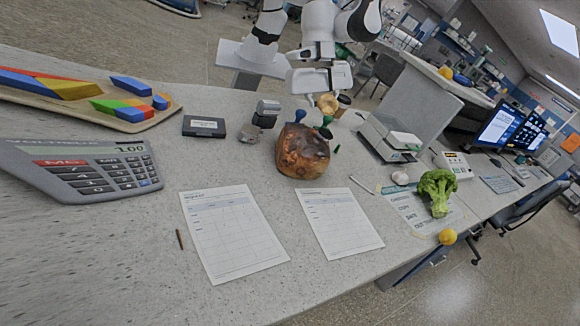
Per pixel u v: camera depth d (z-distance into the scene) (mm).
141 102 327
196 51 1740
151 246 224
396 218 671
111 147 260
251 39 749
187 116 436
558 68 5524
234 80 838
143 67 1145
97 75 349
